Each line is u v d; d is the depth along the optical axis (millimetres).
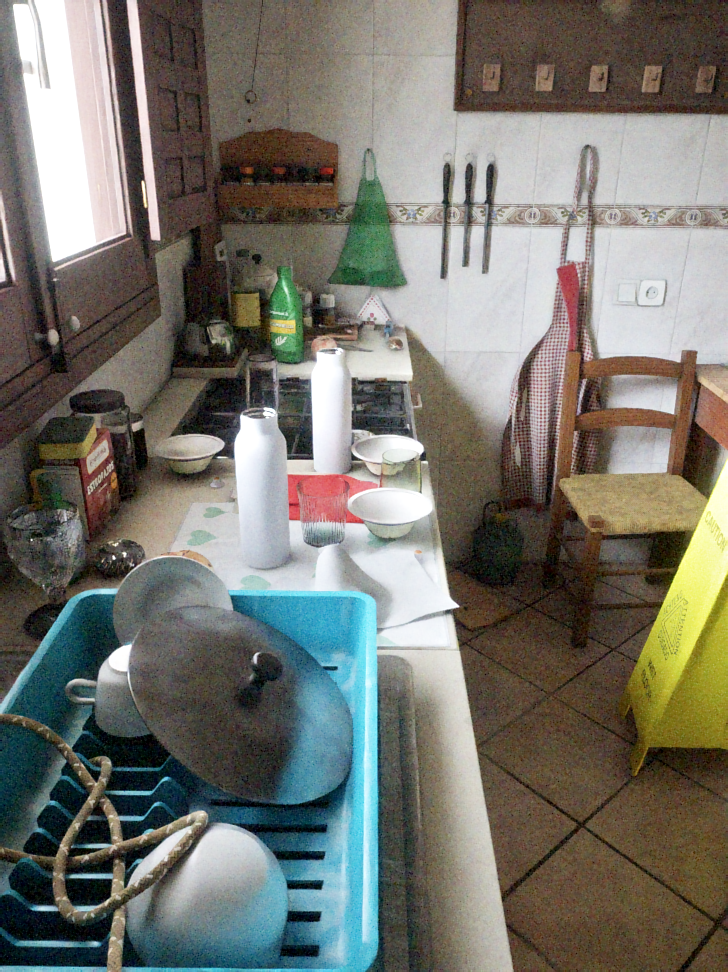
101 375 1459
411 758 761
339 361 1331
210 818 687
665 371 2509
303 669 806
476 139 2337
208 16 2208
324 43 2234
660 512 2339
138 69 1469
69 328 1242
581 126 2321
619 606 2404
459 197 2405
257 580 1069
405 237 2455
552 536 2664
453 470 2787
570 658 2396
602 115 2309
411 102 2297
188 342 1977
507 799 1882
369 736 677
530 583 2798
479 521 2872
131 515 1250
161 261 1867
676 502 2410
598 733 2094
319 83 2277
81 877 603
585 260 2456
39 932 587
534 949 1536
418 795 719
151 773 706
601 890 1656
